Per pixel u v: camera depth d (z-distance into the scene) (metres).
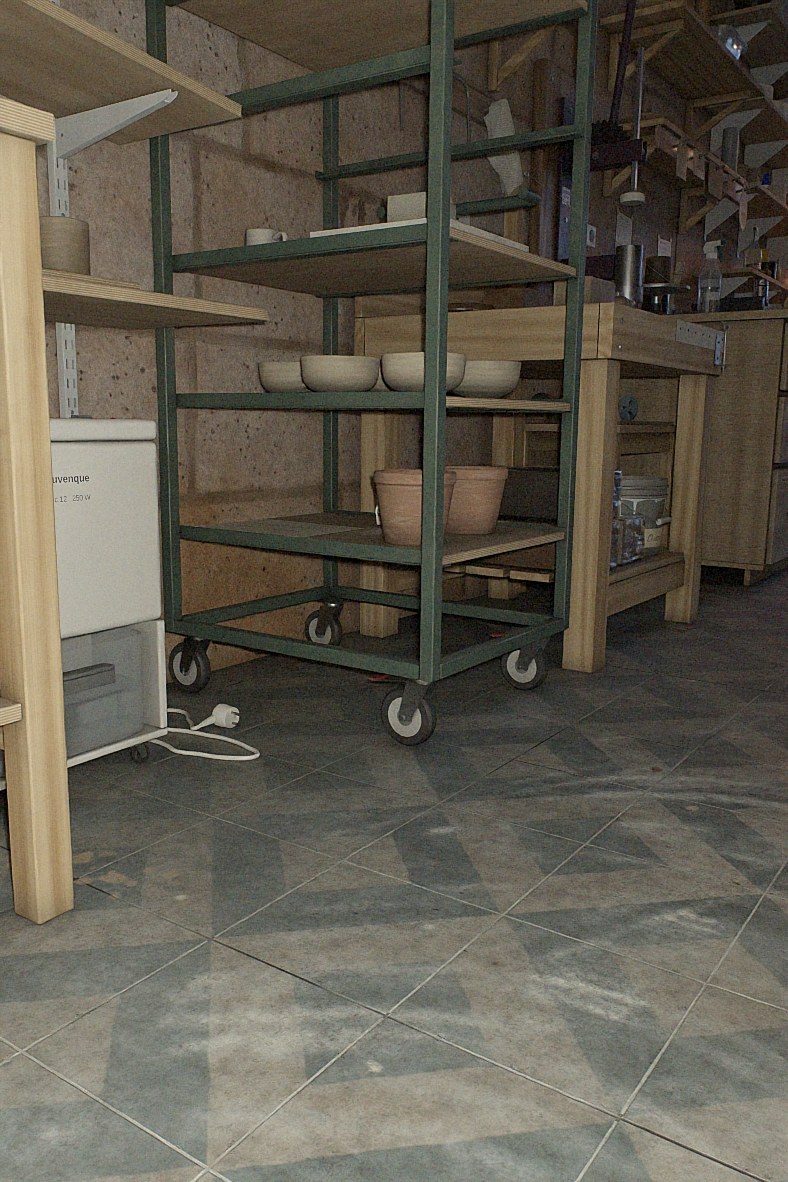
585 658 2.029
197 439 1.905
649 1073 0.780
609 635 2.395
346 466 2.310
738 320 3.055
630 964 0.937
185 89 1.399
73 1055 0.793
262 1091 0.753
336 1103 0.741
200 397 1.700
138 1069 0.777
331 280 1.822
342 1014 0.852
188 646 1.813
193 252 1.662
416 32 1.754
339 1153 0.690
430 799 1.340
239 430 1.996
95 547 1.312
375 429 2.257
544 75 2.816
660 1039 0.823
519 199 1.862
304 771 1.441
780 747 1.575
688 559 2.527
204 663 1.810
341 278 1.795
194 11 1.675
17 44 1.291
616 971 0.924
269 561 2.120
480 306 2.175
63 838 1.006
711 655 2.200
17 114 0.861
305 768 1.453
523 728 1.657
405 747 1.553
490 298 2.473
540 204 2.880
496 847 1.191
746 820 1.282
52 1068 0.777
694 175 3.441
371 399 1.490
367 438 2.273
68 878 1.017
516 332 2.003
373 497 2.287
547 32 2.520
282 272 1.731
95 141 1.517
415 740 1.543
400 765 1.471
